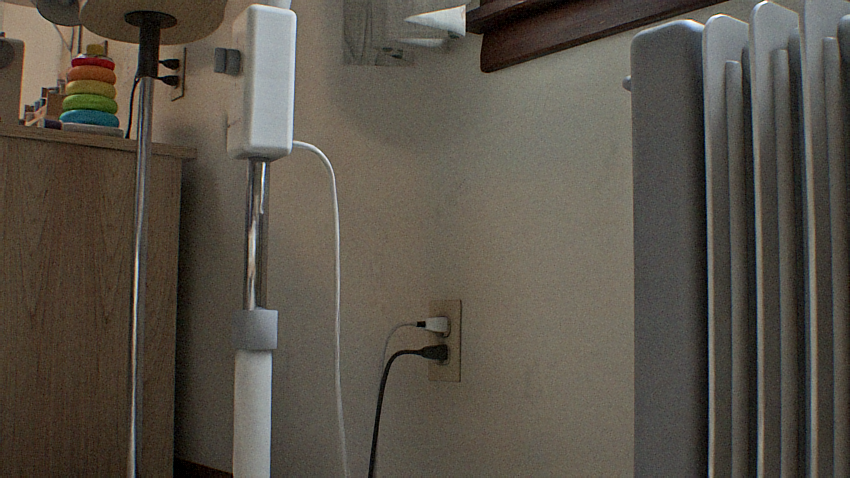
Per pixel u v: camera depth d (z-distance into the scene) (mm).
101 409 1893
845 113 720
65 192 1883
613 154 1150
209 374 1979
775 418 708
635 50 822
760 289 710
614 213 1142
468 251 1350
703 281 767
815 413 665
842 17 729
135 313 1573
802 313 741
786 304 720
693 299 763
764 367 704
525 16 1282
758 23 734
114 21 1647
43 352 1831
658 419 774
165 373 1984
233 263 1925
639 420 790
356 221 1580
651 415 780
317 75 1716
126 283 1947
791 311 720
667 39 794
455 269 1370
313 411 1645
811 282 676
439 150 1419
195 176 2104
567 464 1171
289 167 1771
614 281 1135
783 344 718
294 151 1761
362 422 1526
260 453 978
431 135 1437
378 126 1550
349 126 1619
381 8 1326
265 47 1004
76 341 1874
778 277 723
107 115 1998
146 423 1949
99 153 1932
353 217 1588
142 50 1614
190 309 2075
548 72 1249
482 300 1319
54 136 1867
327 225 1651
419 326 1347
